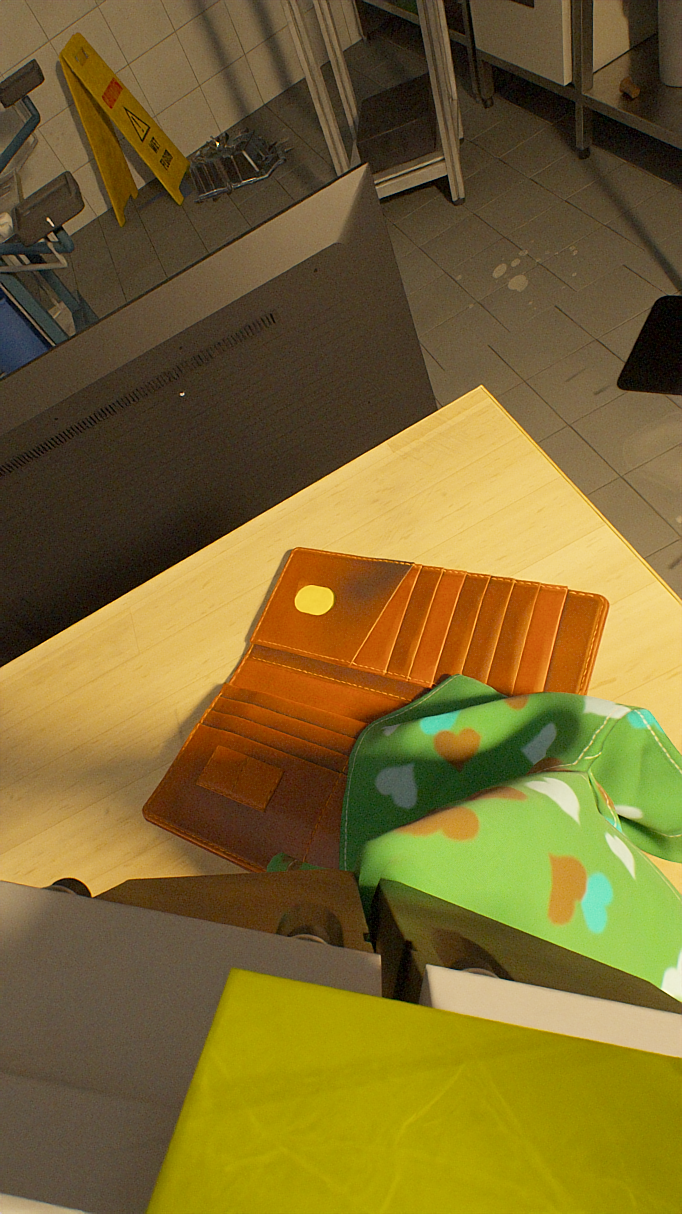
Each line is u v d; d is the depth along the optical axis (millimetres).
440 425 396
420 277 1888
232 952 55
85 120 2555
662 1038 53
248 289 910
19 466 1039
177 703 369
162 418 1041
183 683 375
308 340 1001
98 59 2503
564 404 1456
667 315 1459
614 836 190
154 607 415
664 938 182
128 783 355
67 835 354
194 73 2791
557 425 1435
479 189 1990
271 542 403
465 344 1676
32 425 986
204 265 886
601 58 1715
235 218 2524
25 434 995
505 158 2018
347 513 390
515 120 2101
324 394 1094
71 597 1331
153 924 57
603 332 1516
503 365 1588
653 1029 54
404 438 403
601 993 64
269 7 2710
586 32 1604
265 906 76
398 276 982
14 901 56
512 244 1800
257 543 407
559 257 1701
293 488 1256
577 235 1716
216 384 1019
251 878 93
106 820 349
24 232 1316
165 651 392
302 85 2910
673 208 1627
